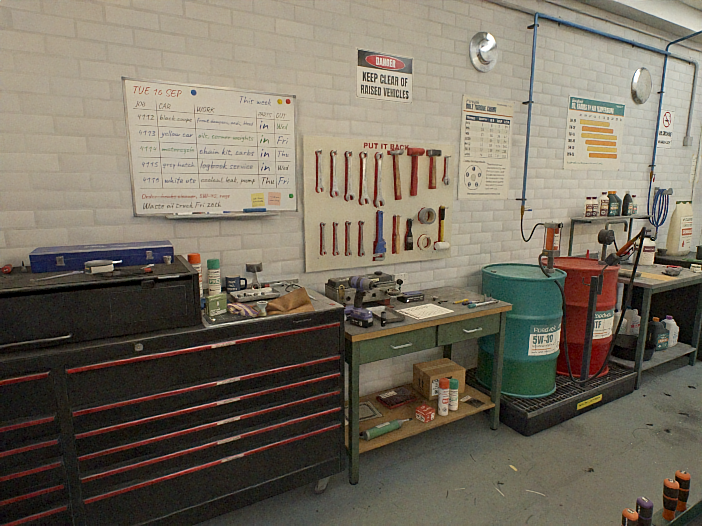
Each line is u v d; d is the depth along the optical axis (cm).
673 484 101.6
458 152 313.6
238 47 228.1
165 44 211.3
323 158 258.9
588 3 353.9
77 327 161.2
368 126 273.8
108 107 203.9
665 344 384.9
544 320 289.4
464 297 291.2
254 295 219.8
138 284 169.2
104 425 164.6
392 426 252.5
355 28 258.9
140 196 215.4
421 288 316.9
